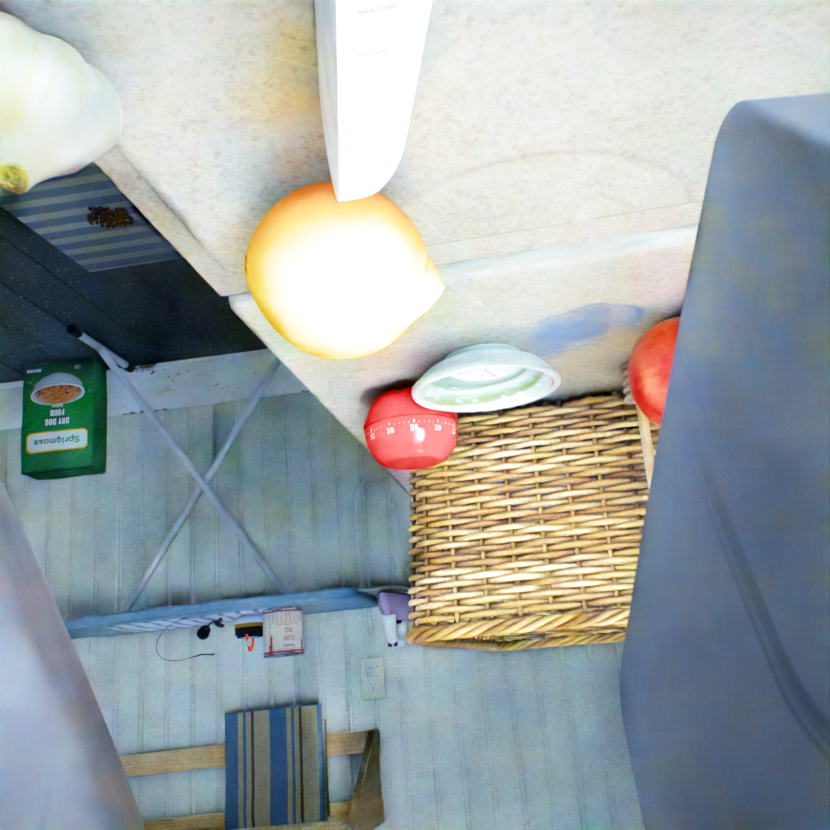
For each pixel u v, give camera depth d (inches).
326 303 12.31
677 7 10.67
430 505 27.97
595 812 104.87
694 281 2.47
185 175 13.01
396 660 112.30
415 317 13.31
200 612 100.74
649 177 14.12
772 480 2.01
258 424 122.80
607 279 20.00
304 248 12.24
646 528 3.09
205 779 112.63
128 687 116.90
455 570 27.08
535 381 24.53
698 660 2.62
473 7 10.32
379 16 8.14
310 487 119.46
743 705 2.29
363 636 110.98
